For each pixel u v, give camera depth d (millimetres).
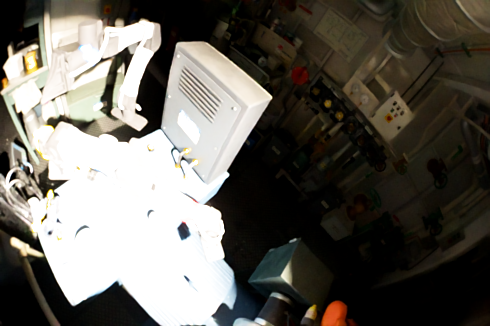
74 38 782
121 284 791
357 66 1650
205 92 502
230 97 465
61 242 353
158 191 397
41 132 239
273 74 1794
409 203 1792
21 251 274
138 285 623
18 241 271
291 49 1796
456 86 647
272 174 2257
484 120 451
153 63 2413
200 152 652
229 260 1198
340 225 1979
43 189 874
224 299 712
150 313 623
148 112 1878
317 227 2126
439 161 1338
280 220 1930
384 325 1643
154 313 617
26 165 652
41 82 615
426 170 1525
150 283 625
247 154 2244
